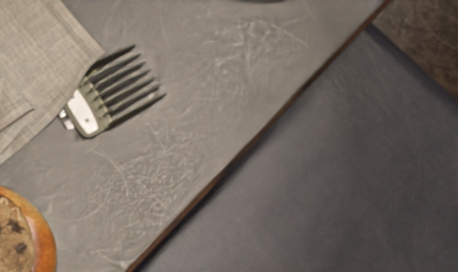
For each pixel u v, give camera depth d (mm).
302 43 835
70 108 817
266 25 838
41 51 832
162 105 827
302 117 1134
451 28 1912
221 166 819
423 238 1115
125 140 823
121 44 835
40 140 823
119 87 823
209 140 823
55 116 816
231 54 834
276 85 830
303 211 1120
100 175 818
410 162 1127
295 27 837
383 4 841
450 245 1113
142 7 840
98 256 808
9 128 820
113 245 809
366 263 1111
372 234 1116
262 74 831
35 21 836
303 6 840
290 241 1114
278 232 1116
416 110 1135
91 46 822
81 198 815
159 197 815
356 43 1145
